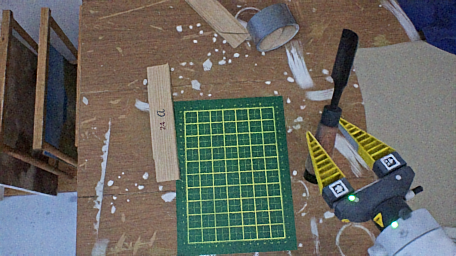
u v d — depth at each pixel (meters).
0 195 1.603
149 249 0.773
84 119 0.843
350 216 0.542
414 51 0.881
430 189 0.799
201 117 0.840
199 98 0.854
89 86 0.862
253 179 0.805
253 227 0.780
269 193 0.798
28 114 1.460
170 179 0.797
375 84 0.861
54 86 1.482
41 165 1.355
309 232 0.781
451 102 0.850
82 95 0.857
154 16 0.907
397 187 0.540
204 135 0.830
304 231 0.781
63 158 1.266
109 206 0.795
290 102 0.851
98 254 0.770
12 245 1.622
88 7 0.913
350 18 0.904
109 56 0.881
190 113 0.842
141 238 0.778
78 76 1.148
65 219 1.648
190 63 0.876
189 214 0.787
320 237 0.778
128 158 0.820
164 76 0.846
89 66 0.875
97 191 0.803
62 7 1.316
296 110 0.847
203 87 0.861
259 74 0.869
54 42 1.527
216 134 0.830
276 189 0.800
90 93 0.858
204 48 0.885
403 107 0.847
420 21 0.895
